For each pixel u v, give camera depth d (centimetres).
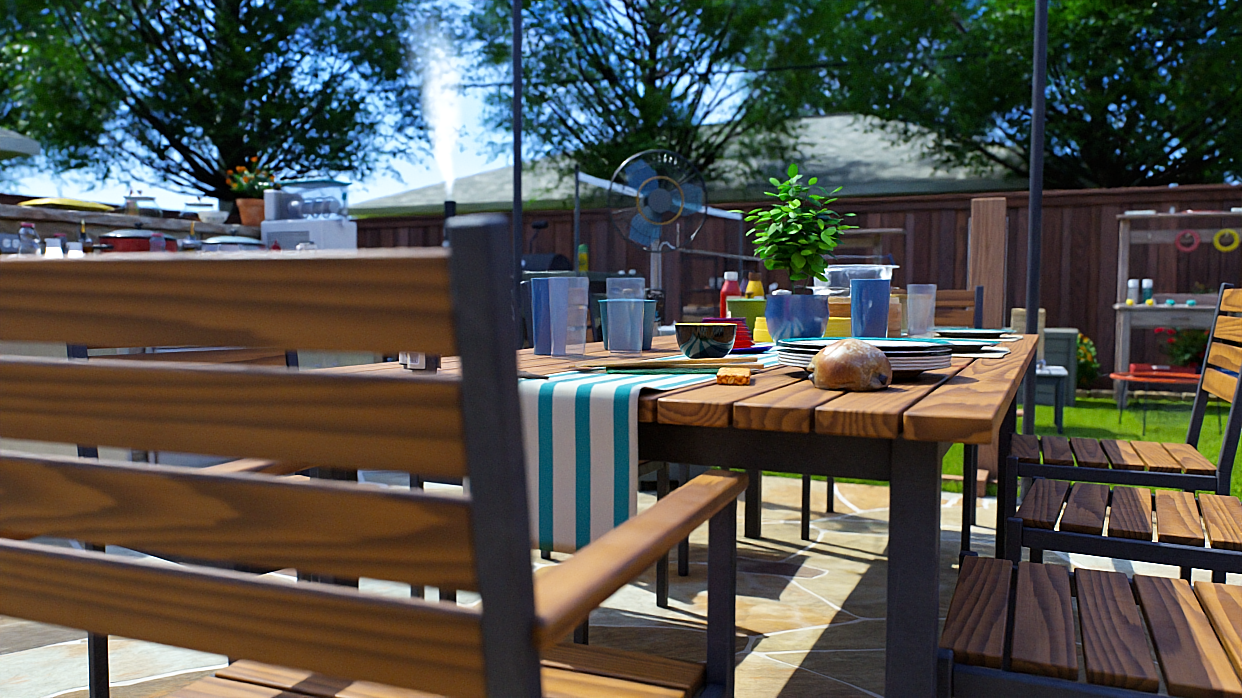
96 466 67.2
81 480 67.8
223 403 61.3
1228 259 812.5
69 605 71.2
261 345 59.1
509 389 53.6
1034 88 380.9
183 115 1417.6
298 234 498.2
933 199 909.4
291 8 1240.1
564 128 1719.8
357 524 59.4
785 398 108.1
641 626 244.6
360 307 55.8
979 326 353.1
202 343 60.9
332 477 122.5
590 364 139.5
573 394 110.7
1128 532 169.6
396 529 58.4
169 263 60.4
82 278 63.5
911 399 107.7
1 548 72.9
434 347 54.5
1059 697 104.7
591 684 100.8
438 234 1163.3
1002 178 1534.9
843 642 233.4
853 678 211.3
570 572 66.9
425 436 56.1
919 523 101.3
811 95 1588.2
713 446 112.6
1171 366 740.7
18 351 333.5
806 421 100.0
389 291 54.8
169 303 61.2
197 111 1457.1
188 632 67.1
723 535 103.6
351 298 55.9
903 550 102.2
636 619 249.2
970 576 140.6
